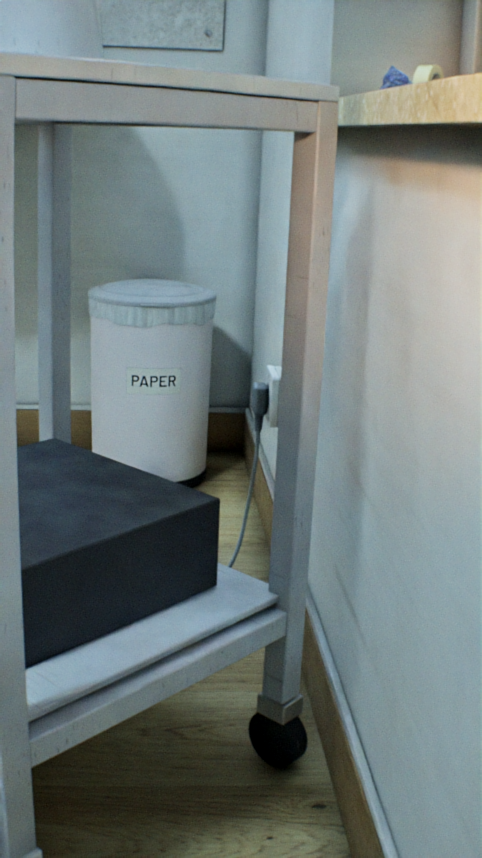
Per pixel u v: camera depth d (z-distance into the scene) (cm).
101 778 106.3
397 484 86.8
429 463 76.8
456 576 69.3
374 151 97.0
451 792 68.2
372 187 97.9
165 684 90.4
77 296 208.0
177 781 106.6
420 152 79.9
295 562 101.9
